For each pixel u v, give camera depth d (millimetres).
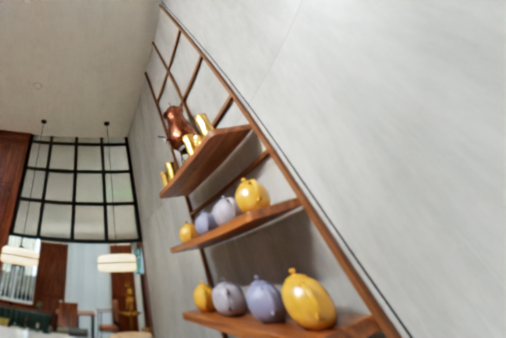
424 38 200
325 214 353
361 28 355
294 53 620
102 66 2778
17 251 1546
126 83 2902
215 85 1206
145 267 1674
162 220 1606
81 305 2885
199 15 1458
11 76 2995
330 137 415
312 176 442
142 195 2320
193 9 1551
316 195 405
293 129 574
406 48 237
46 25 2535
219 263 737
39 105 3263
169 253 1298
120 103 3116
